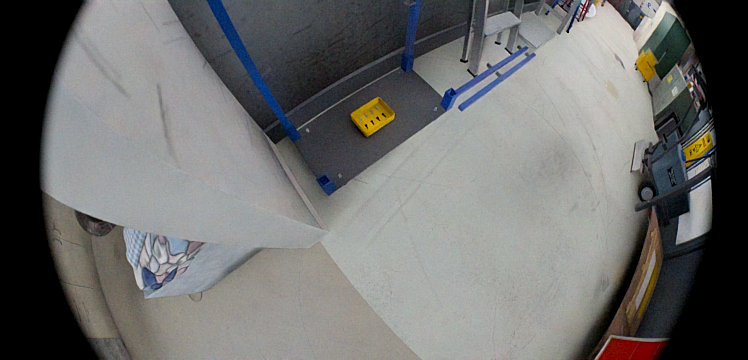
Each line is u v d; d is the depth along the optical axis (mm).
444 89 964
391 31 766
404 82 915
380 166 846
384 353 621
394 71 935
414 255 744
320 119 856
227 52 428
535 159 859
